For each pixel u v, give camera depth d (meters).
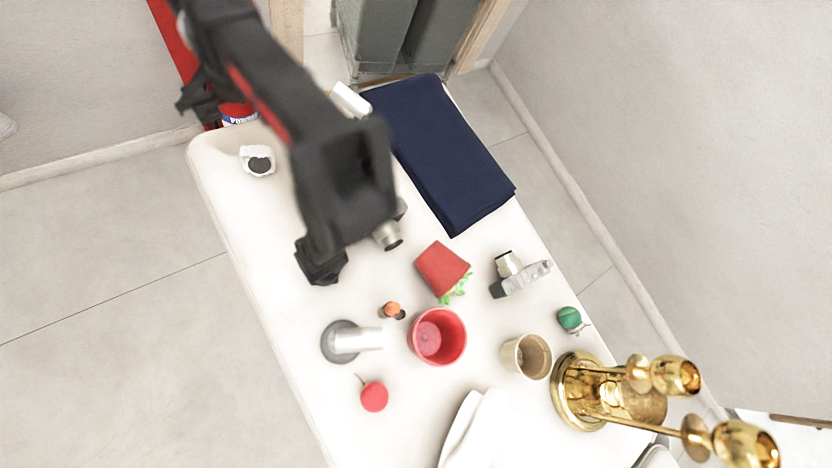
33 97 0.825
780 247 1.173
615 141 1.518
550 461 0.679
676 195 1.396
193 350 1.045
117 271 1.044
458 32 1.416
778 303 1.243
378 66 1.475
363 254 0.690
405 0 1.191
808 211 1.074
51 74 0.802
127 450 0.916
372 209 0.307
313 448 1.068
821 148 0.993
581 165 1.713
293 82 0.282
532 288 0.804
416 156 0.791
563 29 1.504
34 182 1.037
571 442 0.708
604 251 1.795
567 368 0.731
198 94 0.468
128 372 0.973
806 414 1.305
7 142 0.888
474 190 0.818
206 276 1.125
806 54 0.941
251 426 1.032
